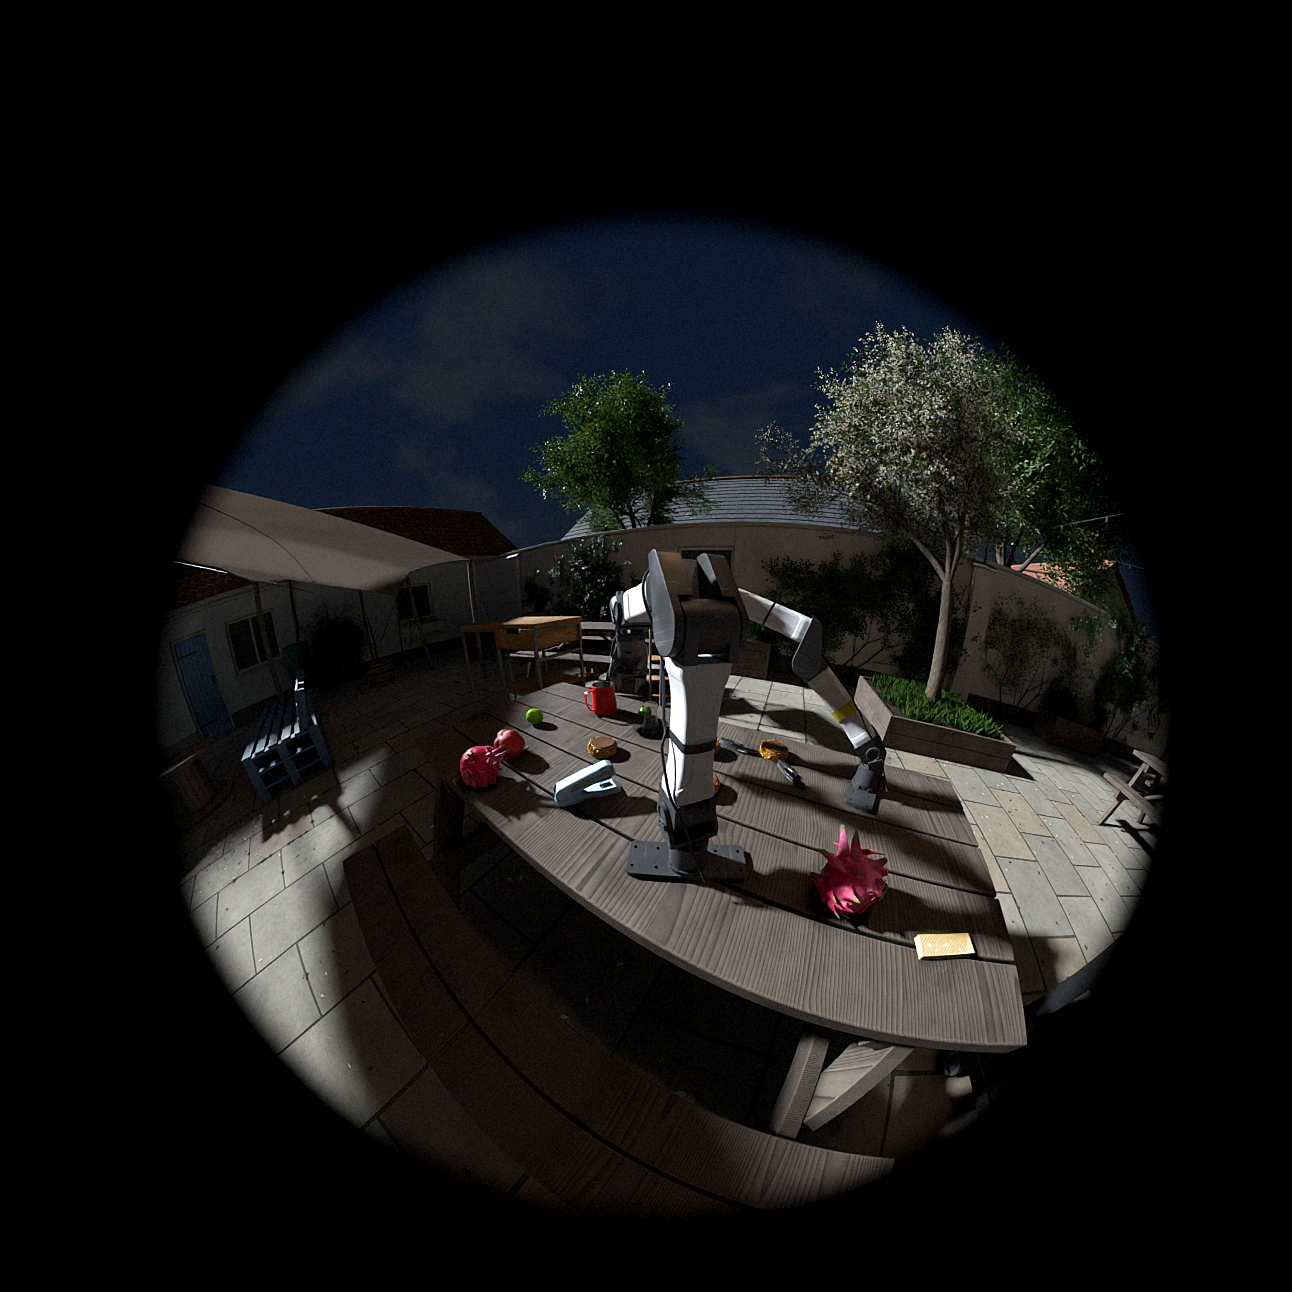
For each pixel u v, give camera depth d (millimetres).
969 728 1819
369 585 2871
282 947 382
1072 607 1588
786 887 392
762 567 3865
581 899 389
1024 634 2243
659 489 6535
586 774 567
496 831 514
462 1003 349
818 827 508
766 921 342
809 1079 255
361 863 584
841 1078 206
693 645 275
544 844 470
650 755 760
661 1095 247
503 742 677
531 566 5786
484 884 1050
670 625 269
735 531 3866
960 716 2003
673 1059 511
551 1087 241
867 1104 260
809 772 684
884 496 2117
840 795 594
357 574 2454
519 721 935
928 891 330
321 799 1273
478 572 6657
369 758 1836
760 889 394
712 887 402
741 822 535
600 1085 258
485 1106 174
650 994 714
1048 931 428
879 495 2155
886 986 217
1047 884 633
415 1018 281
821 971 261
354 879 526
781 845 474
